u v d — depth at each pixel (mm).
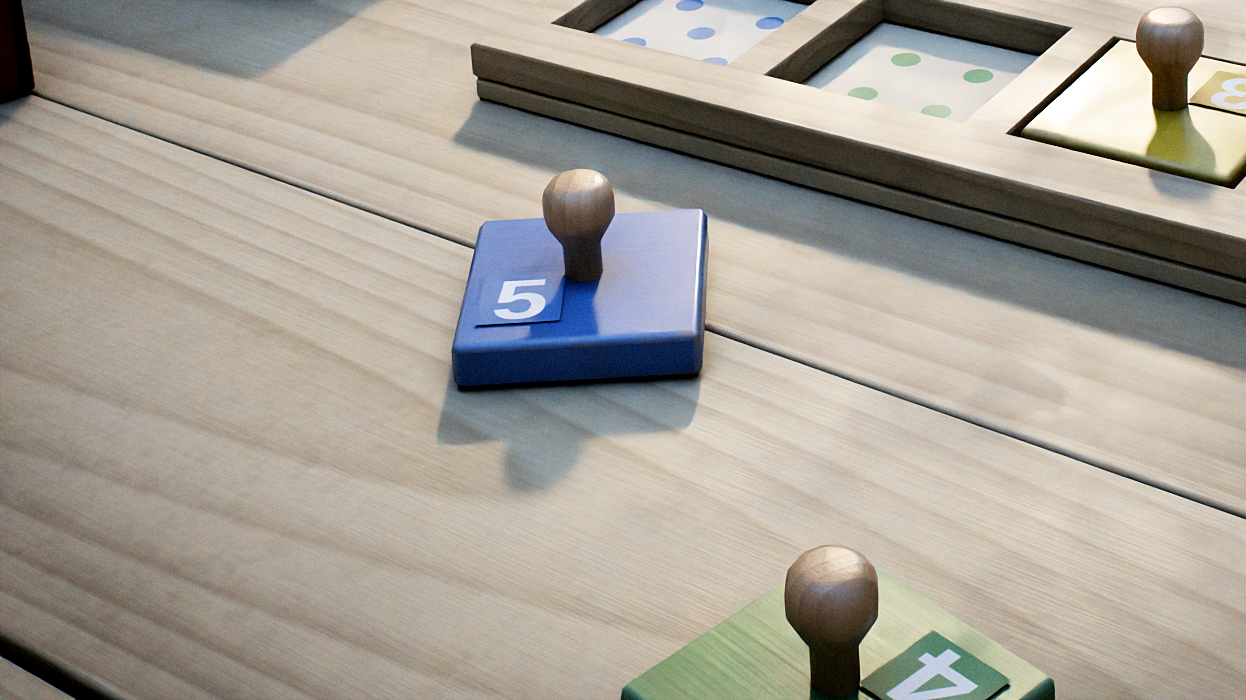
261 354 491
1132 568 407
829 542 420
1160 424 445
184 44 636
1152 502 423
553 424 460
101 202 557
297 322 502
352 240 532
